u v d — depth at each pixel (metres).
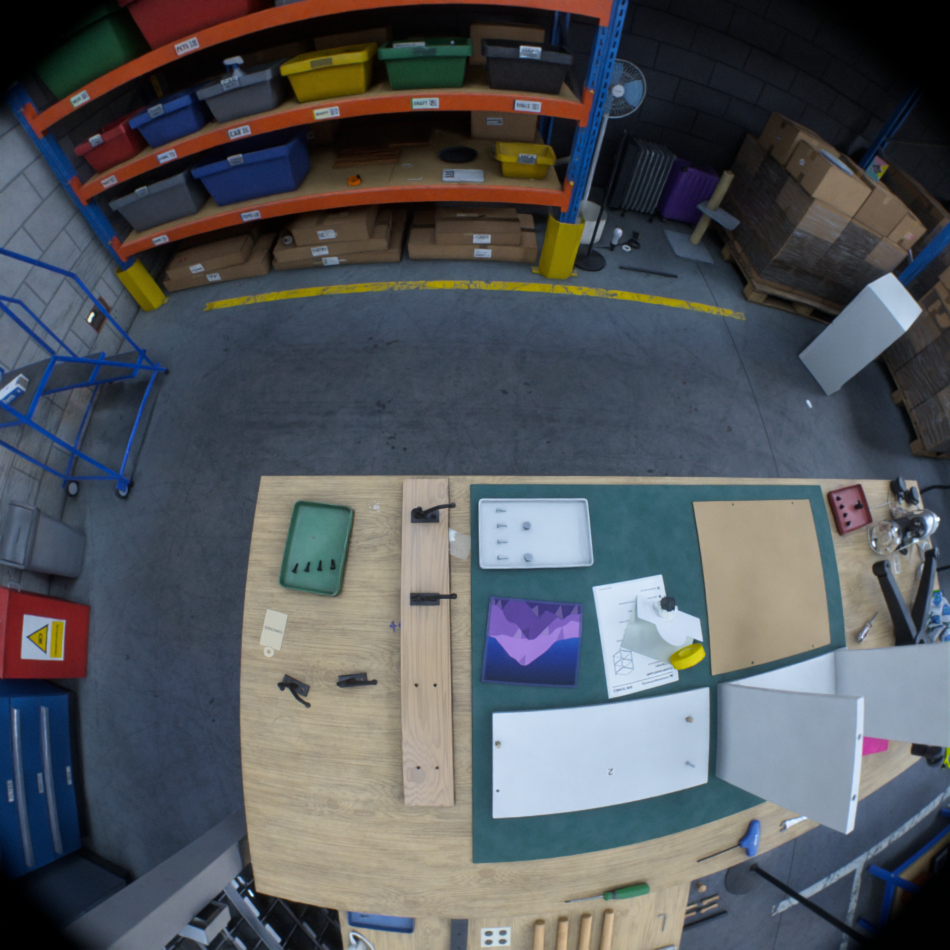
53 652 1.080
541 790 0.546
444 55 1.008
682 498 0.753
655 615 0.647
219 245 1.980
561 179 2.570
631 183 2.141
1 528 1.089
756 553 0.710
